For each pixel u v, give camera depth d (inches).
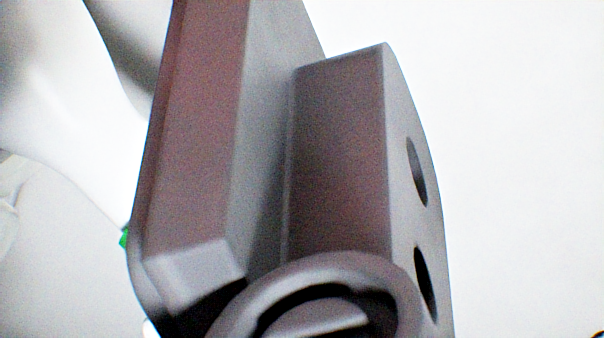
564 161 16.08
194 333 2.84
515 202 17.15
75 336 29.93
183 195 2.84
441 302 3.46
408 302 2.48
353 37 17.26
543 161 16.33
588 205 16.28
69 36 13.41
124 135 13.54
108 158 13.45
